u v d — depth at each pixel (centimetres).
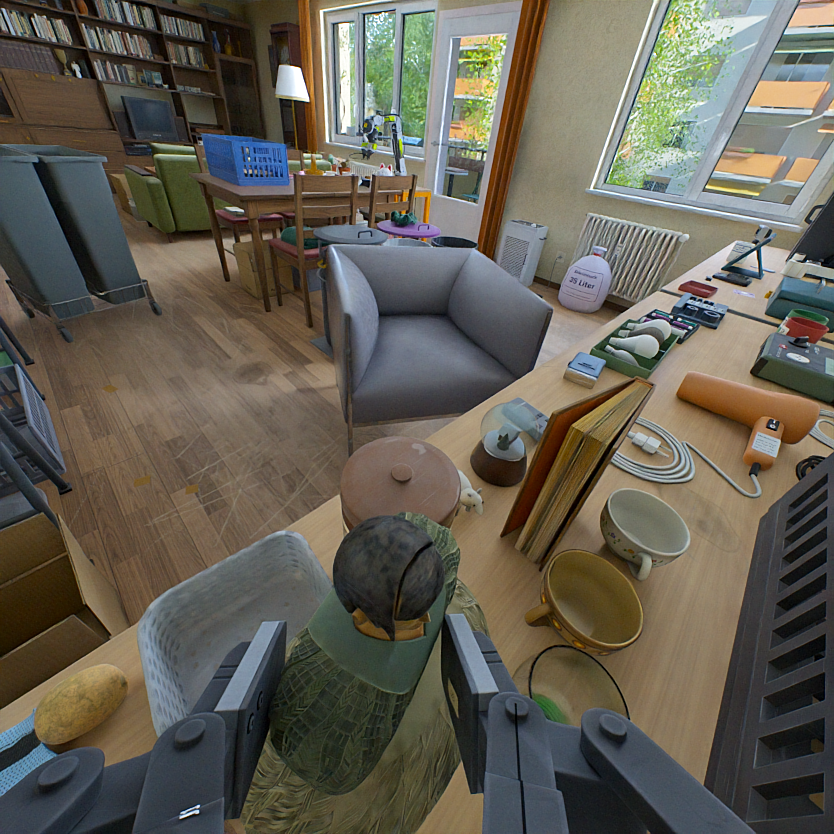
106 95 453.1
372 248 150.5
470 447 55.7
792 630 30.8
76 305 198.0
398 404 122.2
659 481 53.2
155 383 177.1
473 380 127.8
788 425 60.2
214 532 118.2
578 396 70.1
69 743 26.4
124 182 396.3
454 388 126.2
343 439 158.5
